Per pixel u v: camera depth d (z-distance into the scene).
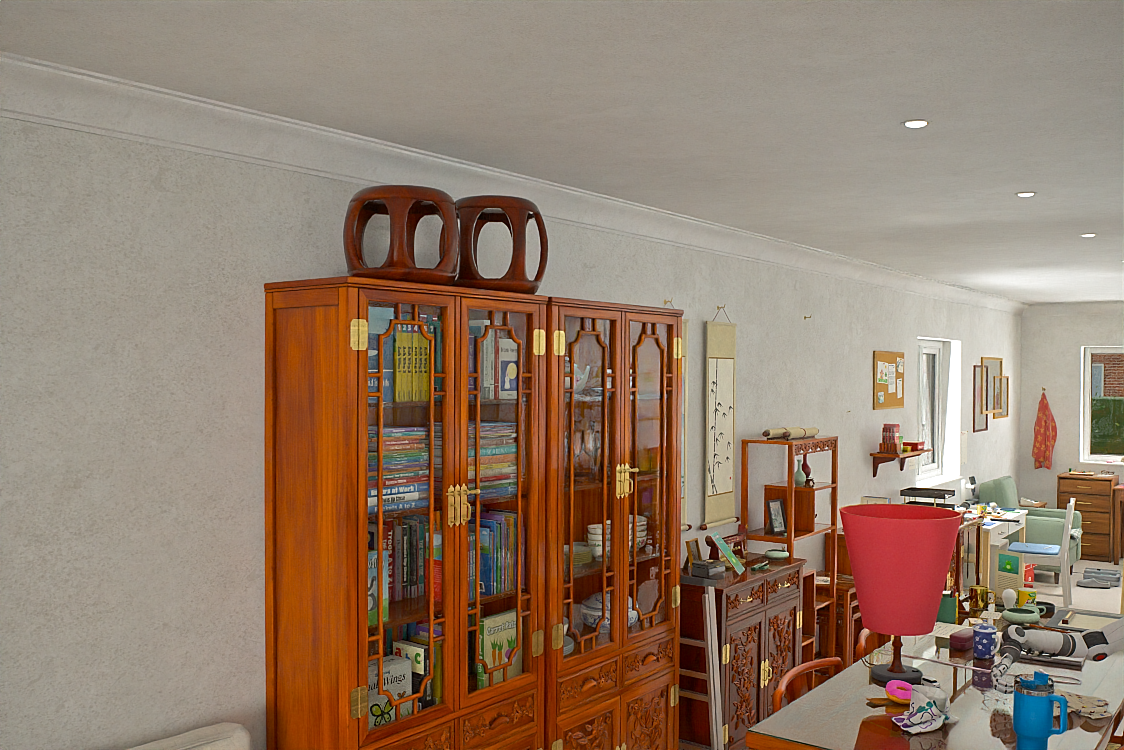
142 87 2.534
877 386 7.010
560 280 4.130
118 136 2.595
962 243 5.585
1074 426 10.187
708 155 3.382
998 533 7.454
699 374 5.045
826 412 6.335
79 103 2.484
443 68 2.418
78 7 1.981
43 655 2.454
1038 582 8.722
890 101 2.674
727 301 5.275
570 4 1.987
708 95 2.643
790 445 5.194
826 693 3.184
